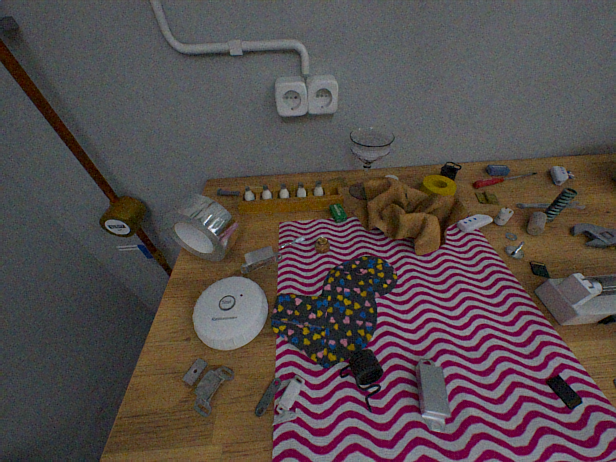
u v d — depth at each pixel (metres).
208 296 0.389
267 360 0.353
